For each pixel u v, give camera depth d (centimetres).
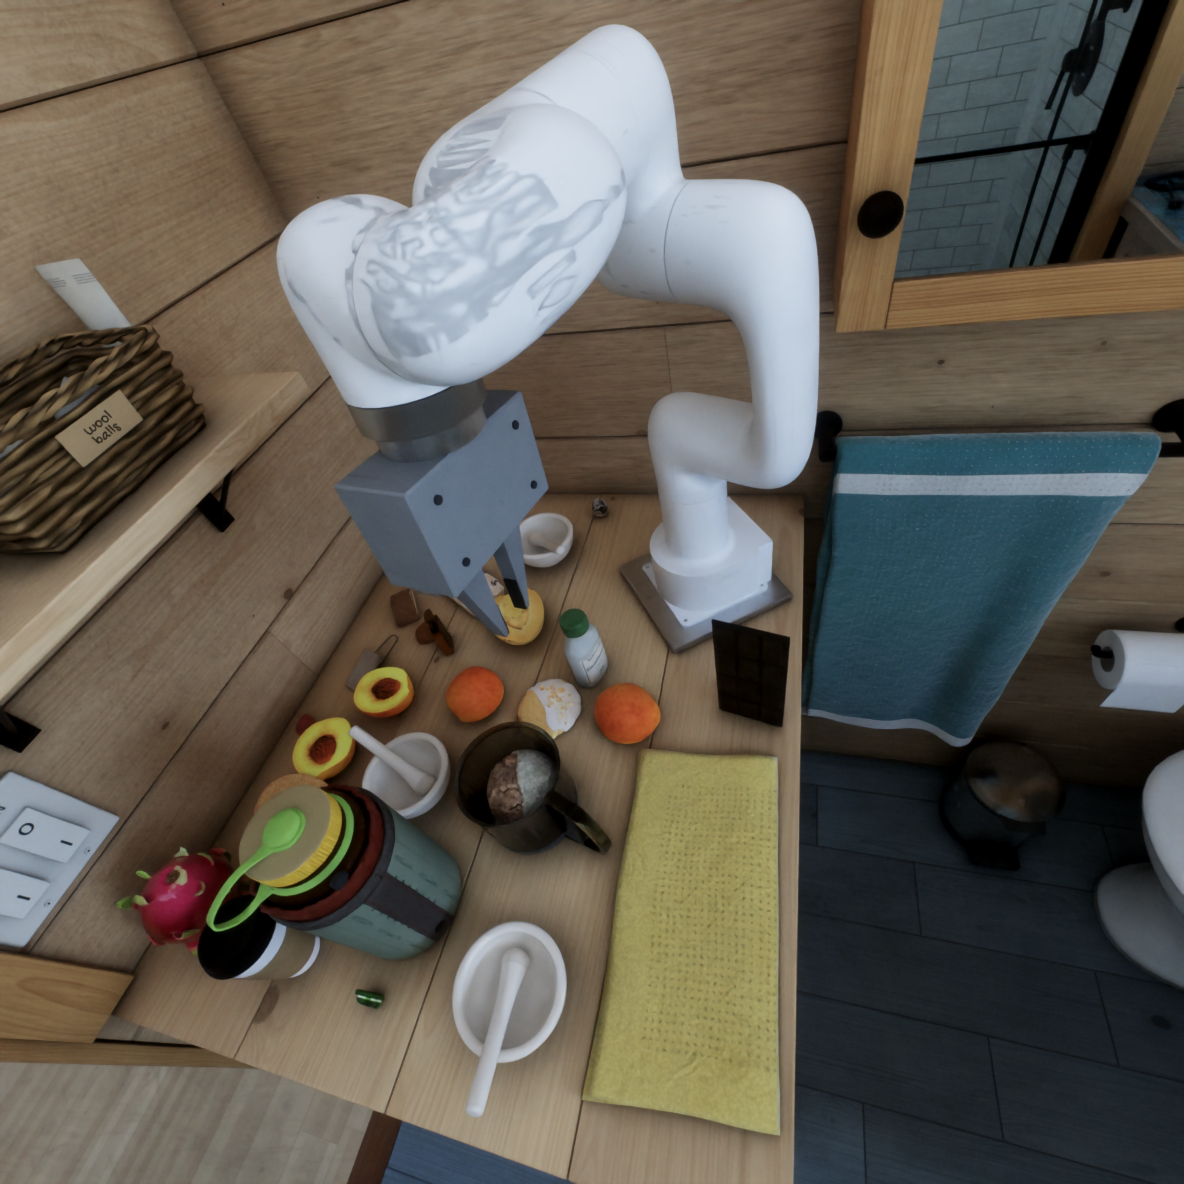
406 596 87.0
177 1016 55.6
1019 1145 100.2
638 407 82.6
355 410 30.7
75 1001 53.3
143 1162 121.0
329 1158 116.0
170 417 46.6
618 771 63.9
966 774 120.0
